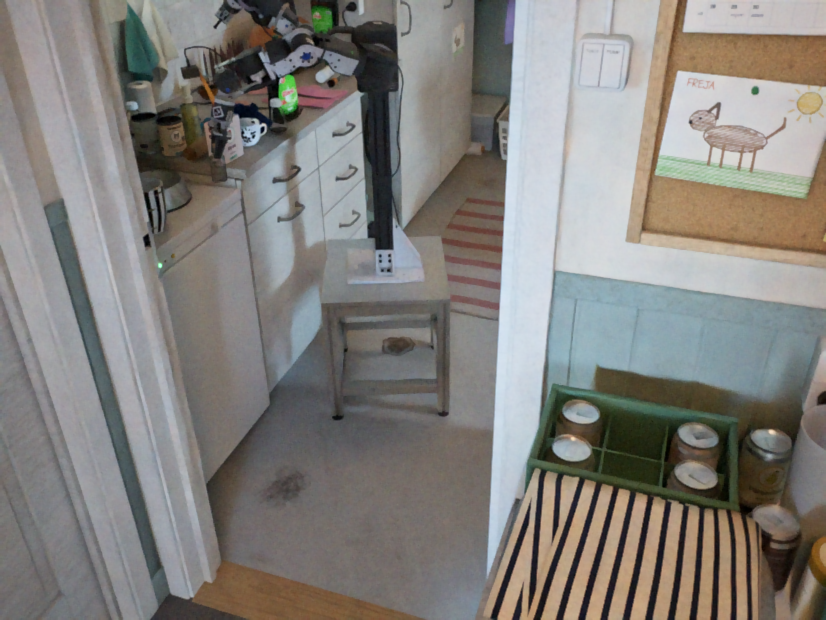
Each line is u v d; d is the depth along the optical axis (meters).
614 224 1.136
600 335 1.238
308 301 2.810
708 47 0.965
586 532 0.919
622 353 1.241
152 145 2.326
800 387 1.167
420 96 3.625
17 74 1.346
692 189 1.060
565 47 1.022
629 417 1.174
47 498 1.695
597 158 1.095
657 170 1.059
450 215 4.060
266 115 2.639
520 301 1.241
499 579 0.869
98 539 1.833
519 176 1.145
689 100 1.003
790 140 0.987
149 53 2.566
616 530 0.921
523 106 1.091
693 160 1.038
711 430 1.110
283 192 2.495
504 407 1.444
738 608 0.799
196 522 1.966
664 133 1.034
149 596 1.973
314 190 2.709
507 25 4.282
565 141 1.090
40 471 1.661
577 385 1.301
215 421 2.302
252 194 2.312
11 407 1.555
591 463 1.071
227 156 2.251
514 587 0.860
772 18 0.923
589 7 1.000
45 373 1.578
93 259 1.521
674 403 1.255
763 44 0.944
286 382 2.846
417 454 2.503
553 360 1.292
